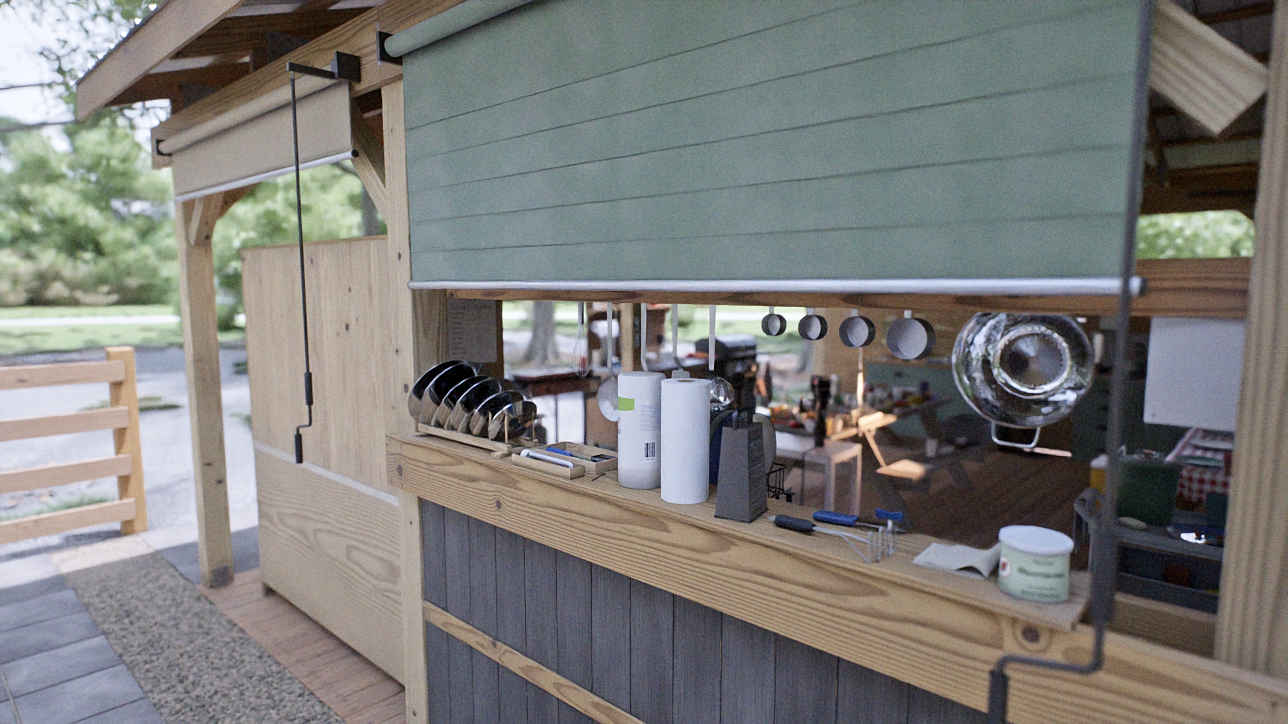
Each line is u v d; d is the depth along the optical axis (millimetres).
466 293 2427
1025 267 1090
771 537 1444
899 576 1264
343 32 2488
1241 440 971
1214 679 982
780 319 1652
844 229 1284
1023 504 5867
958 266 1156
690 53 1474
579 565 1947
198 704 3090
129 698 3123
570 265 1784
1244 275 1062
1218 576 2869
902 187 1205
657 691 1784
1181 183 7099
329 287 3235
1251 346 956
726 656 1625
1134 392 6617
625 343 6783
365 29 2385
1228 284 1075
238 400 11064
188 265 4028
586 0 1660
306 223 27177
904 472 5167
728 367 8571
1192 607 2660
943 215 1164
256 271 3810
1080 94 1021
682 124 1505
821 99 1288
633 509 1717
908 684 1336
